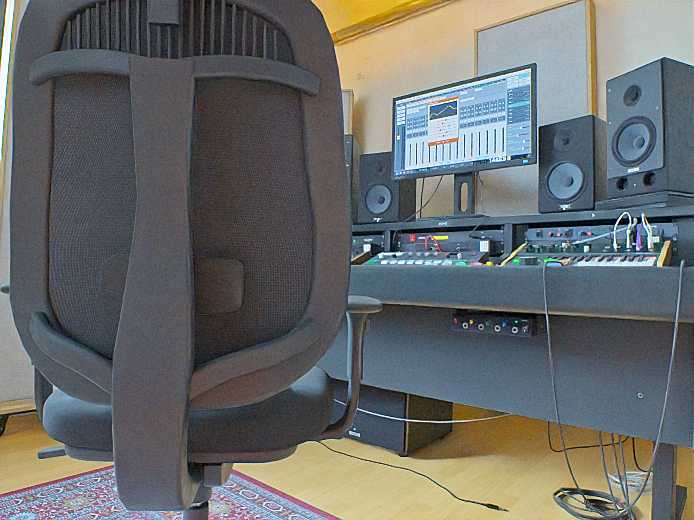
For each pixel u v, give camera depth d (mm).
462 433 2316
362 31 3540
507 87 1900
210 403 719
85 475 1687
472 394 1435
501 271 1073
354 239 2286
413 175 2161
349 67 3604
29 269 774
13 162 747
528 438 2254
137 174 669
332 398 959
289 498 1578
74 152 745
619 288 915
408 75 3256
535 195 2532
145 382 642
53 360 734
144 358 648
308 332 770
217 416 774
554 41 2501
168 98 657
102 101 720
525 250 1575
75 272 772
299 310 805
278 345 730
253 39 702
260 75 683
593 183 1697
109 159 740
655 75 1493
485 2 2913
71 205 764
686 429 1086
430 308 1542
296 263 808
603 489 1691
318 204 797
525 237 1763
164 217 677
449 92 2067
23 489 1550
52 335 707
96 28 681
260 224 783
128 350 649
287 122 759
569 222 1673
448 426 2235
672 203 1442
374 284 1294
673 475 1264
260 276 788
